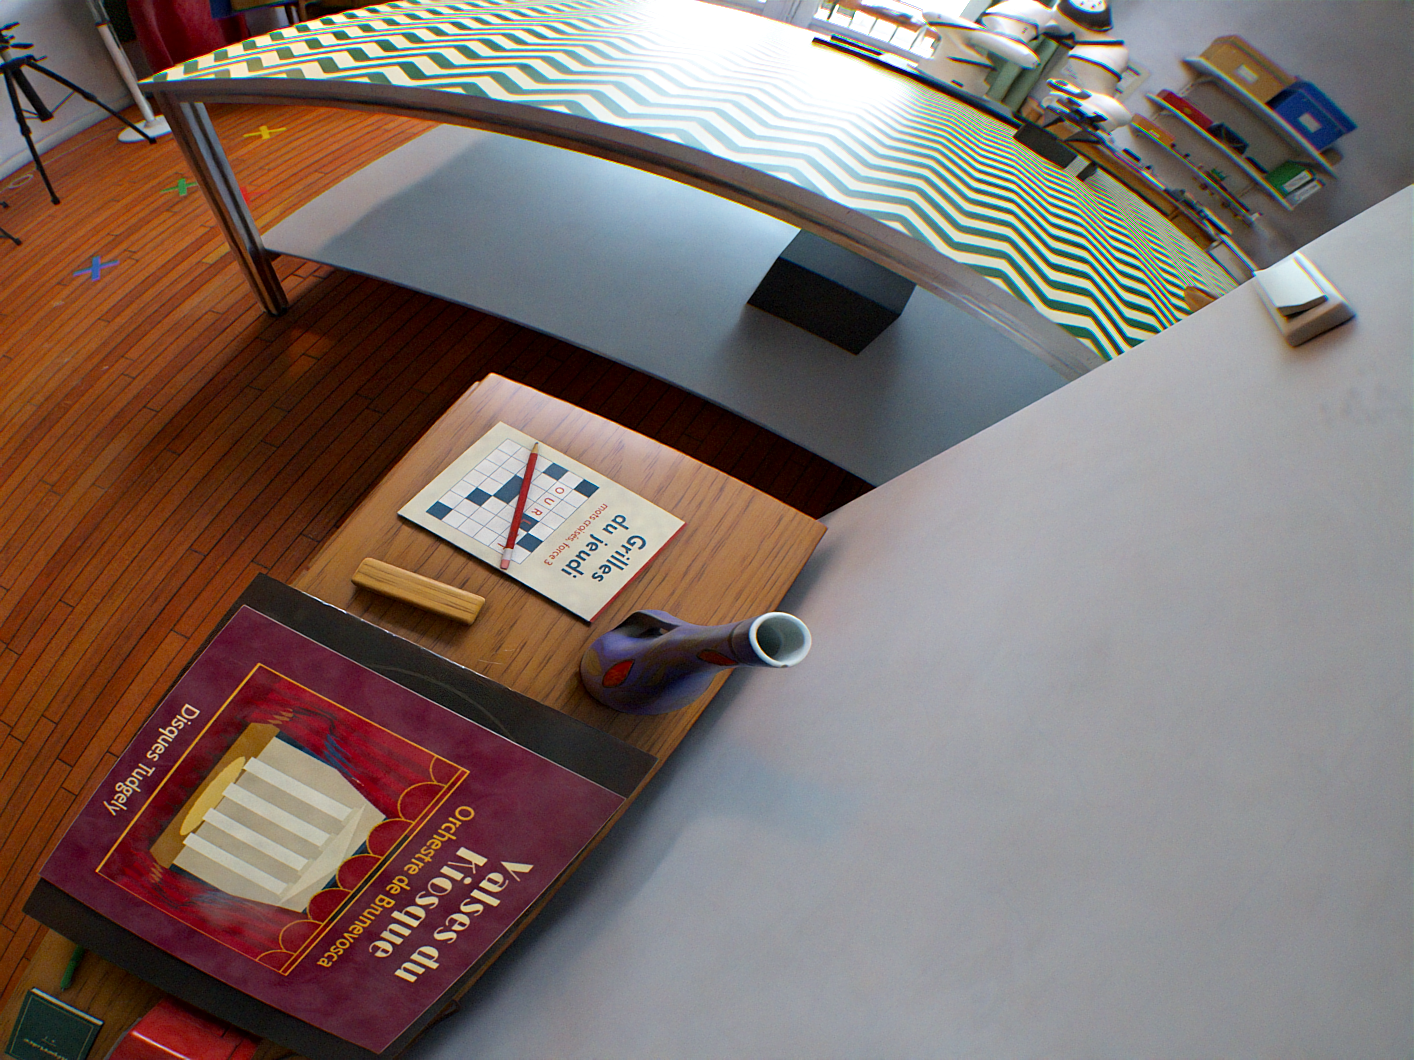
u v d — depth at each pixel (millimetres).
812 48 433
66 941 585
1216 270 420
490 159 968
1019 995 148
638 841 567
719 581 602
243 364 1181
